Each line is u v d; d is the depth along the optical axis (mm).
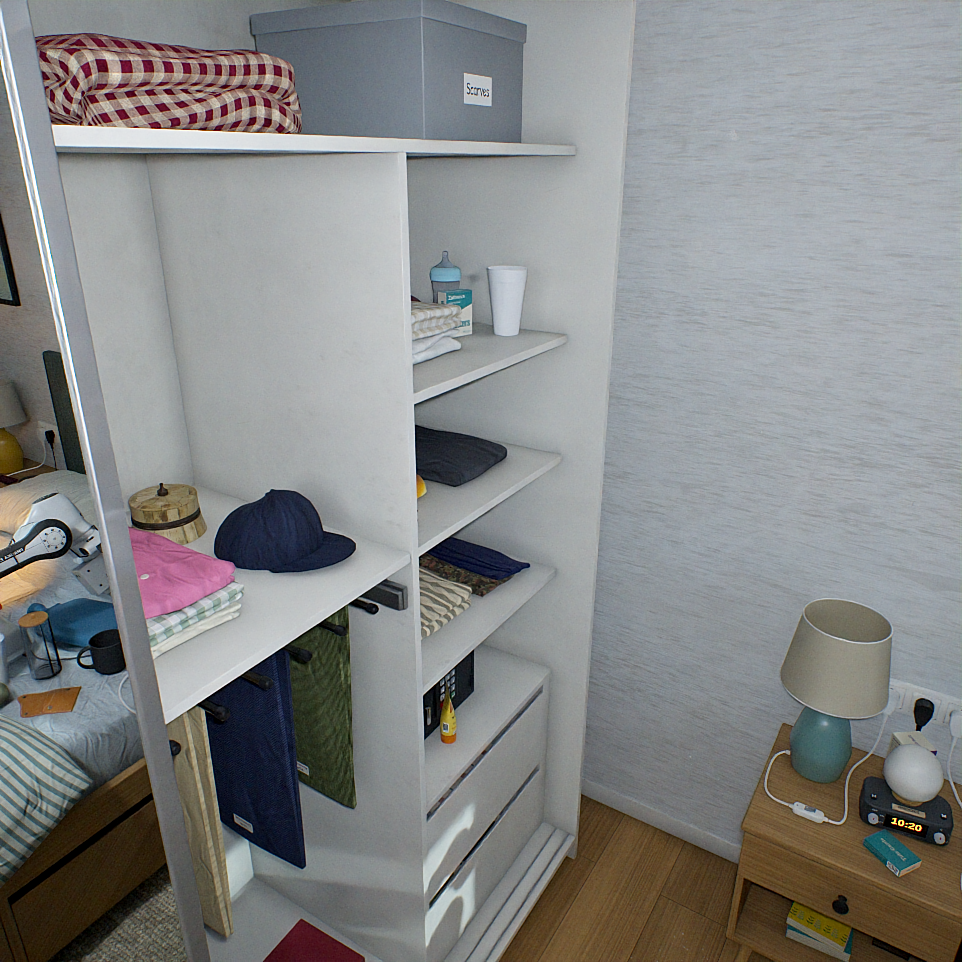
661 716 2187
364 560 1314
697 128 1639
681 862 2204
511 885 2030
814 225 1579
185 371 1513
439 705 1788
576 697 2008
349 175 1150
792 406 1718
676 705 2147
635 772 2306
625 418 1948
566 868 2184
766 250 1643
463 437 1787
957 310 1494
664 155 1693
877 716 1844
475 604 1750
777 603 1889
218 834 1241
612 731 2302
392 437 1274
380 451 1299
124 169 1349
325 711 1477
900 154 1462
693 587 1999
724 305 1727
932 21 1374
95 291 1350
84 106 846
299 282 1274
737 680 2018
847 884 1576
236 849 1973
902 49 1409
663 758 2232
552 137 1560
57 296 645
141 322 1438
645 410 1912
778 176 1586
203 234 1361
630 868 2184
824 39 1468
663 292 1792
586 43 1466
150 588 1061
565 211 1596
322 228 1211
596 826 2322
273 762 1326
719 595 1966
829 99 1495
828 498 1741
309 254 1243
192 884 927
